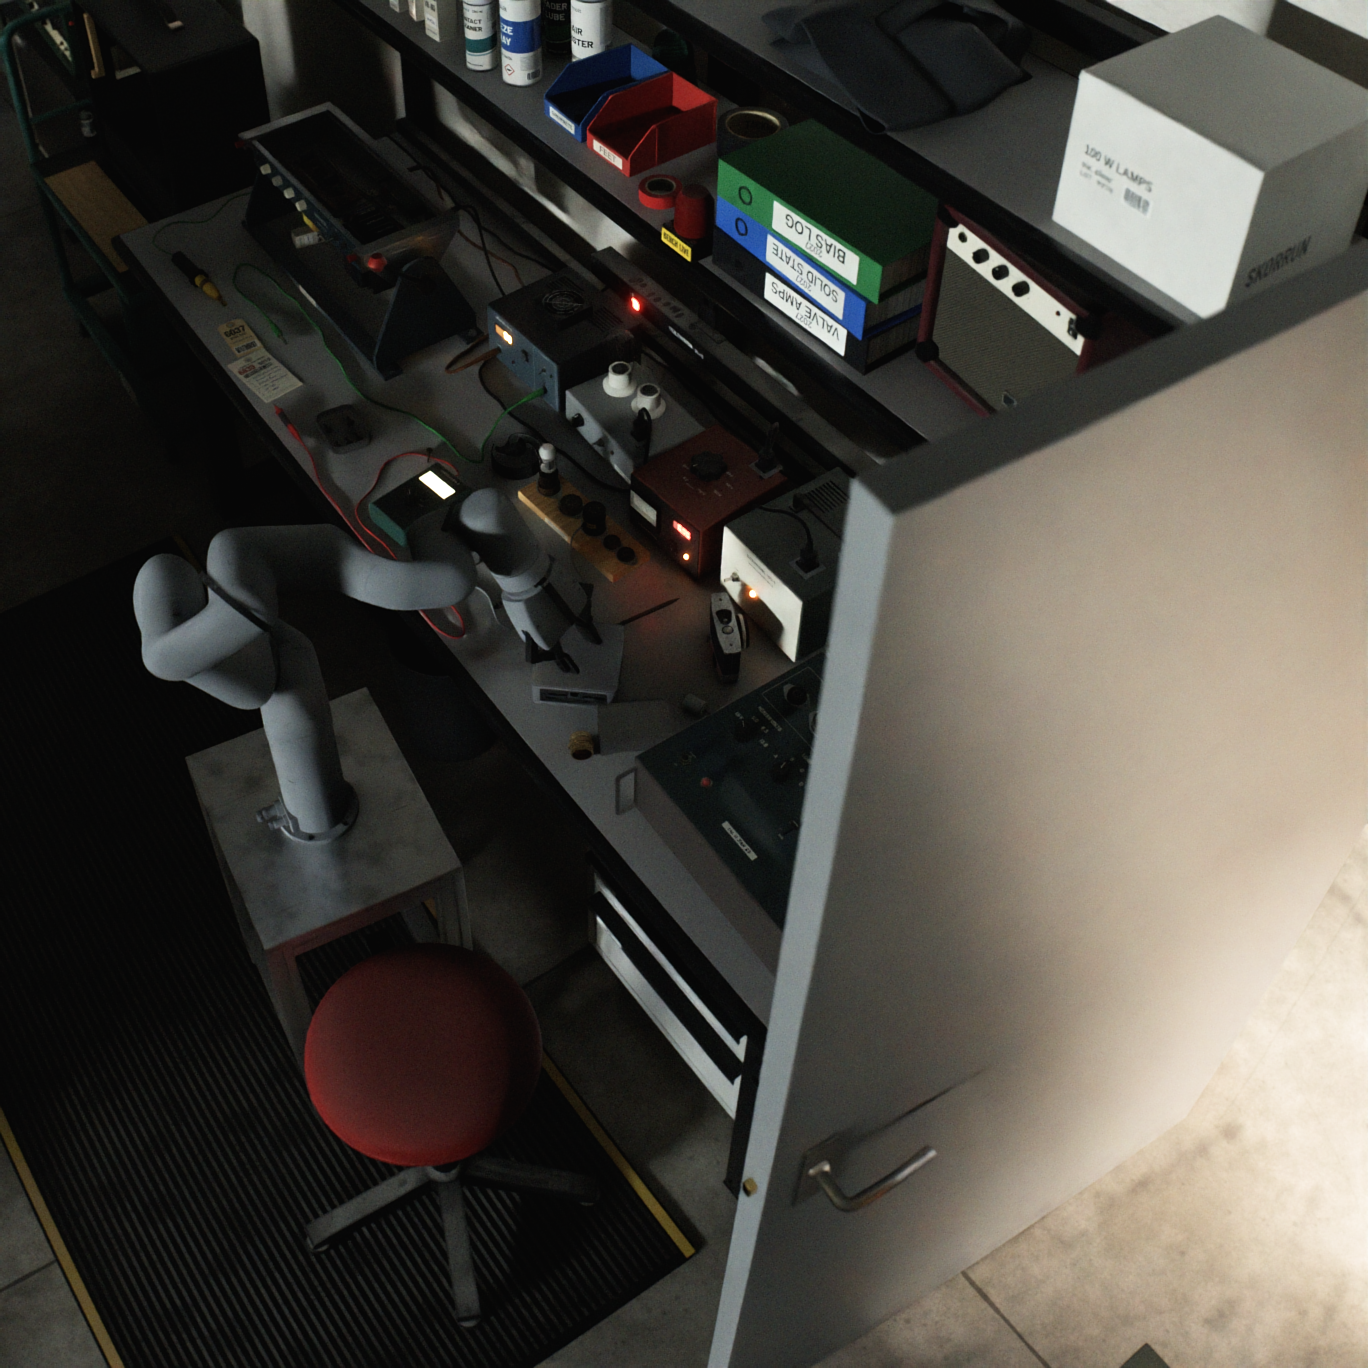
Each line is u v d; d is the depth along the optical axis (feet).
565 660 6.979
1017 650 3.510
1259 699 4.588
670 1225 7.871
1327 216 4.854
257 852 7.500
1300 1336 7.151
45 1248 7.769
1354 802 5.963
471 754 10.350
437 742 10.226
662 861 6.842
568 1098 8.470
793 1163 4.931
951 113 5.695
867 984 4.263
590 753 7.274
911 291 6.294
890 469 3.024
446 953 7.395
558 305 9.248
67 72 13.956
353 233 9.593
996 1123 5.975
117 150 12.552
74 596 11.560
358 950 9.240
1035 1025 5.391
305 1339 7.404
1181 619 3.907
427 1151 6.635
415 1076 6.858
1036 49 6.446
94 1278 7.634
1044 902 4.625
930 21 5.985
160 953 9.221
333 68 13.126
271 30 14.057
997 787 3.907
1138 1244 7.641
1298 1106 8.181
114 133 12.443
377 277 9.519
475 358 9.430
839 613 3.234
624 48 8.073
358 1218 7.745
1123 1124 7.347
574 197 10.374
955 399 6.221
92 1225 7.869
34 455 12.818
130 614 11.416
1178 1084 7.466
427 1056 6.936
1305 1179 7.835
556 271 10.284
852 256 6.115
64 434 13.017
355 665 11.034
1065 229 5.232
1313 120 4.662
